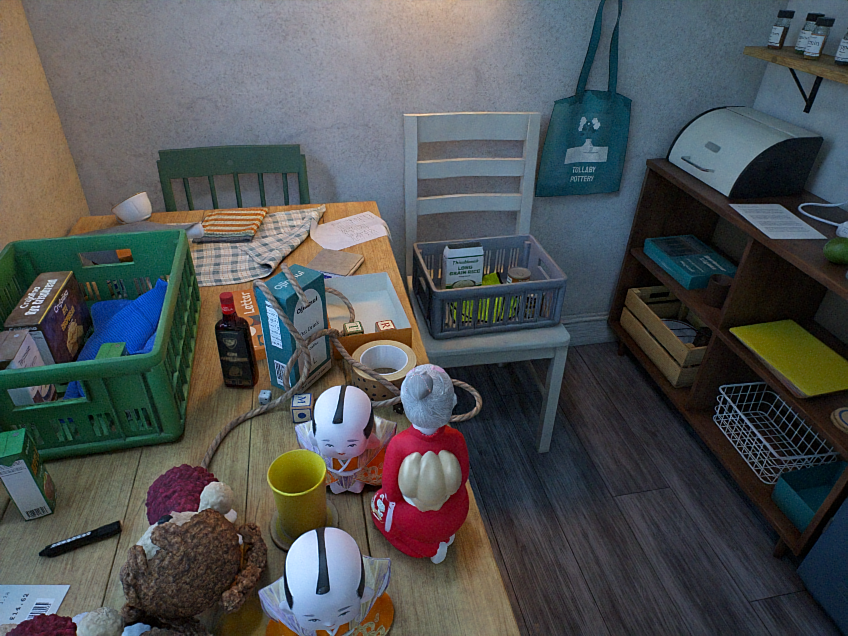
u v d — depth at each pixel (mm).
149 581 559
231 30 1475
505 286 1523
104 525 735
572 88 1747
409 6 1529
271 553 723
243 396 958
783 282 1611
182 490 679
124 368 770
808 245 1402
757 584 1501
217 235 1405
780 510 1539
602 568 1525
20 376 740
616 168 1887
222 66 1517
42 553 703
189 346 1005
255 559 652
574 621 1406
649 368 2022
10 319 895
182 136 1594
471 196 1788
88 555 713
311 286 898
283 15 1481
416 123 1637
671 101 1838
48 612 653
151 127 1565
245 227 1429
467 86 1679
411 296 1762
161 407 821
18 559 706
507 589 1468
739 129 1683
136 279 1144
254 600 672
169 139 1591
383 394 941
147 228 1268
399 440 634
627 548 1576
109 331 1011
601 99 1742
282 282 890
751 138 1630
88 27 1409
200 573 572
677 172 1800
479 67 1655
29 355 840
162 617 609
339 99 1625
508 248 1782
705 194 1655
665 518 1661
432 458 621
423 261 1615
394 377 934
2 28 1254
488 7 1571
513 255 1928
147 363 775
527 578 1495
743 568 1537
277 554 722
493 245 1763
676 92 1825
